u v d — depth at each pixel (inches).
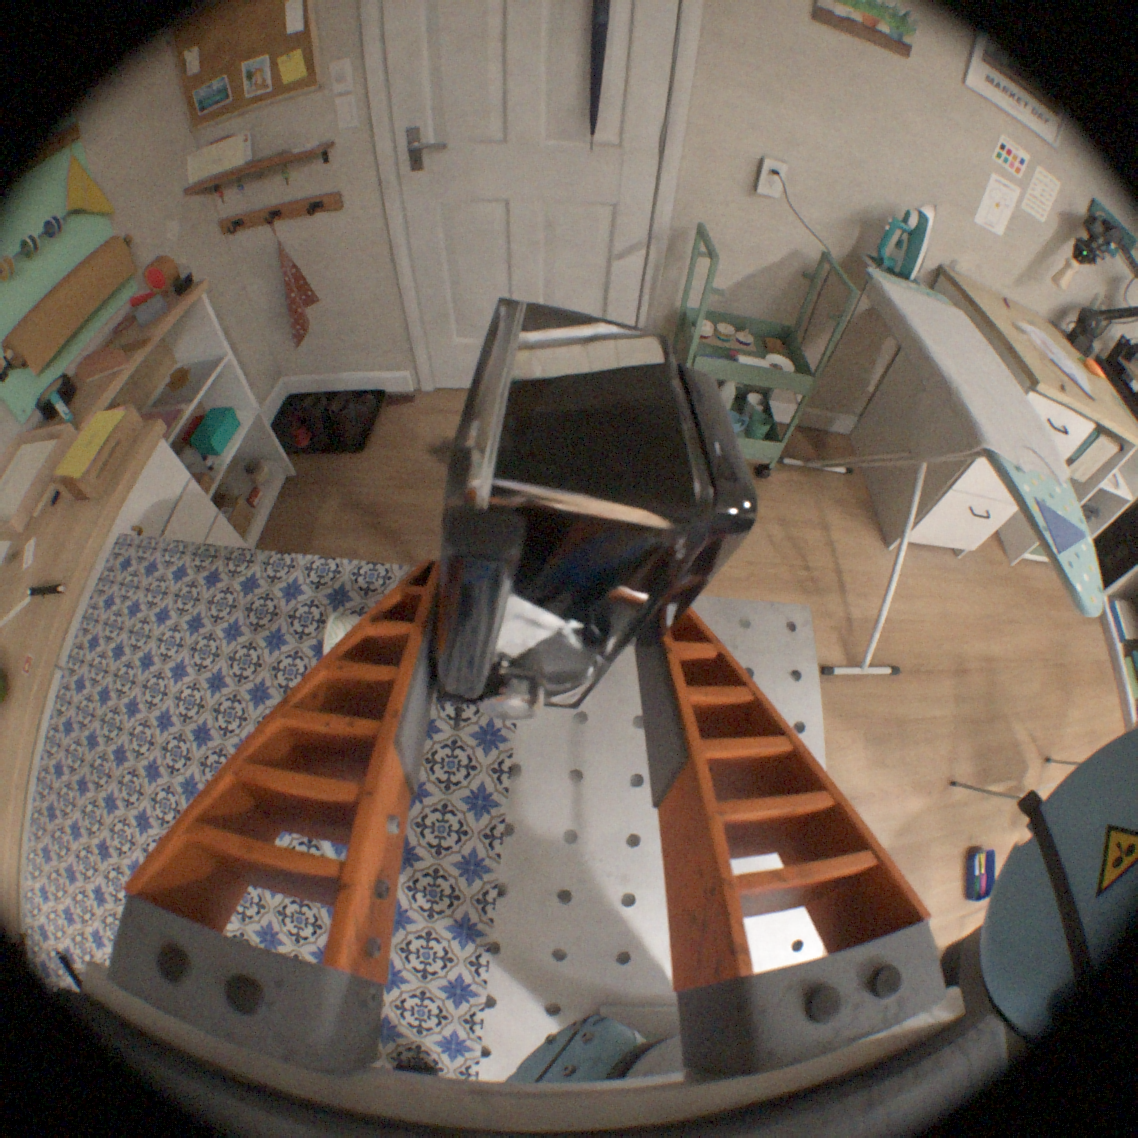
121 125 21.12
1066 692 50.40
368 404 70.54
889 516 62.72
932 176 34.78
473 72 33.44
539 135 40.49
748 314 59.15
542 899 12.72
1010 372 36.15
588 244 53.04
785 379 52.12
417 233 51.66
